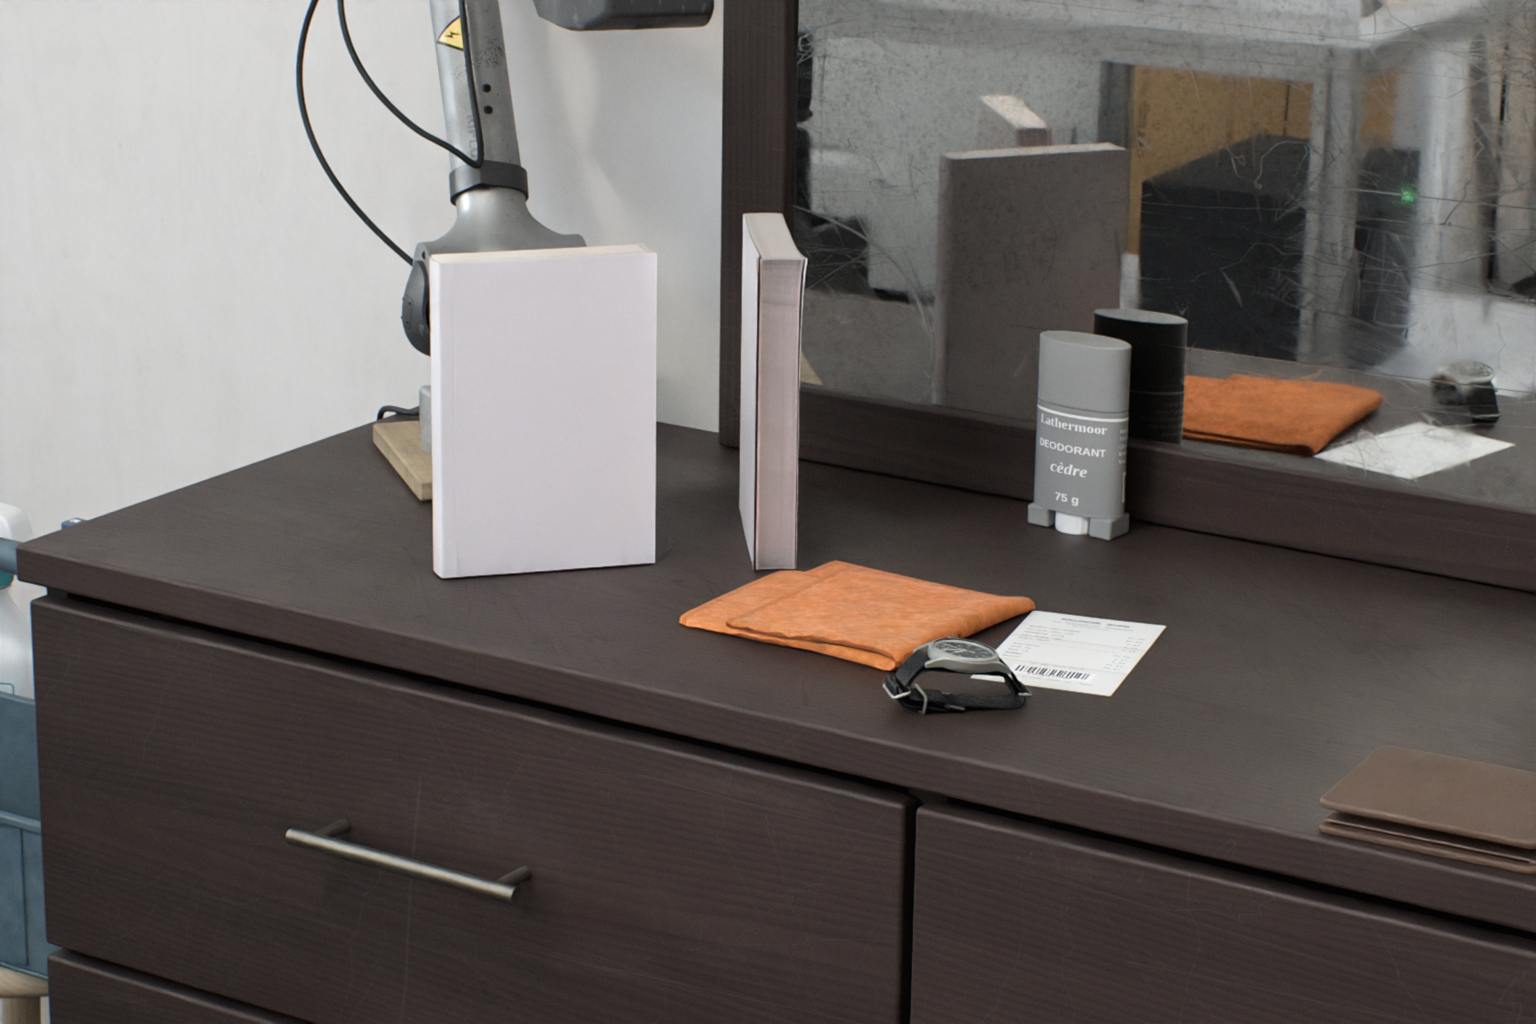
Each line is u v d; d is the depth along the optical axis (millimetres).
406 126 2488
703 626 1973
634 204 2400
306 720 2020
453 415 2029
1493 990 1658
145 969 2138
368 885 2024
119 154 2638
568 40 2397
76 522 2542
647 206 2394
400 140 2494
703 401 2408
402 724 1982
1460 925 1673
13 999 2688
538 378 2037
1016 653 1943
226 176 2587
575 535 2070
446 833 1983
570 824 1934
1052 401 2150
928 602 1998
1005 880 1790
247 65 2552
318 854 2039
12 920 2374
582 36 2390
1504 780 1718
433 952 2010
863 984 1853
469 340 2019
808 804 1845
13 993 2399
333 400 2584
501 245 2233
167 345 2658
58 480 2752
